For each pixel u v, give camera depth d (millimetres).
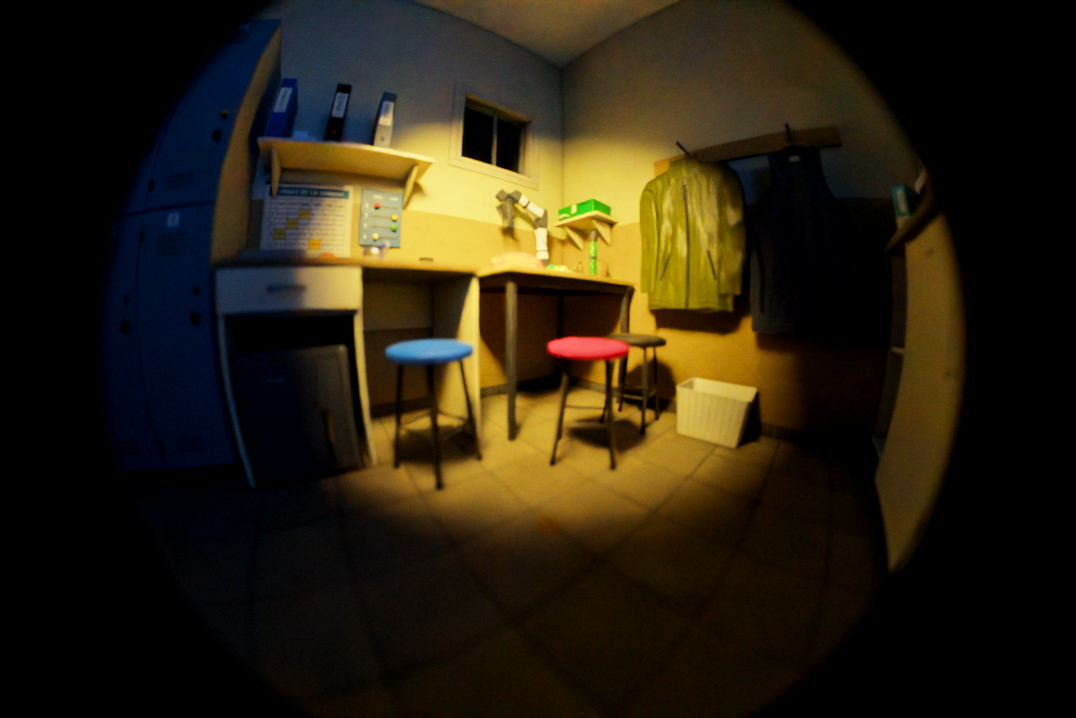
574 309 2055
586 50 1596
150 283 415
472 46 1364
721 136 1083
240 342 728
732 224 1011
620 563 539
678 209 1213
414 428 1283
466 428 1275
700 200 1118
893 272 578
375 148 983
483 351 1767
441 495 796
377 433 1197
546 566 543
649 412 1521
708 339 1319
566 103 1868
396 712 193
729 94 975
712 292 1136
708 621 348
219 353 646
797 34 529
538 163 1837
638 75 1349
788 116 787
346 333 1259
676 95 1204
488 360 1797
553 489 847
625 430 1292
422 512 709
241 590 302
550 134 1881
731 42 836
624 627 375
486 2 1118
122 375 351
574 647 344
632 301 1667
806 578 355
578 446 1144
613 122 1578
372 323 1308
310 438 787
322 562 466
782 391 1036
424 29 1139
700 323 1346
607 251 1774
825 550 403
